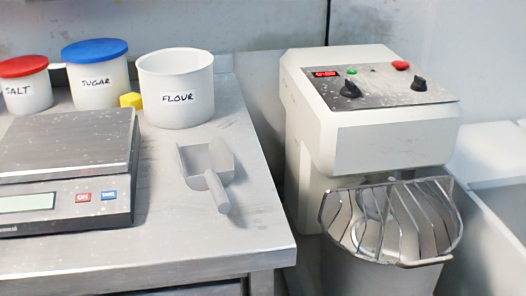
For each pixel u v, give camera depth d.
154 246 0.648
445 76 1.376
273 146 1.391
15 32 1.092
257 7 1.175
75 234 0.669
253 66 1.253
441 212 0.992
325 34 1.220
